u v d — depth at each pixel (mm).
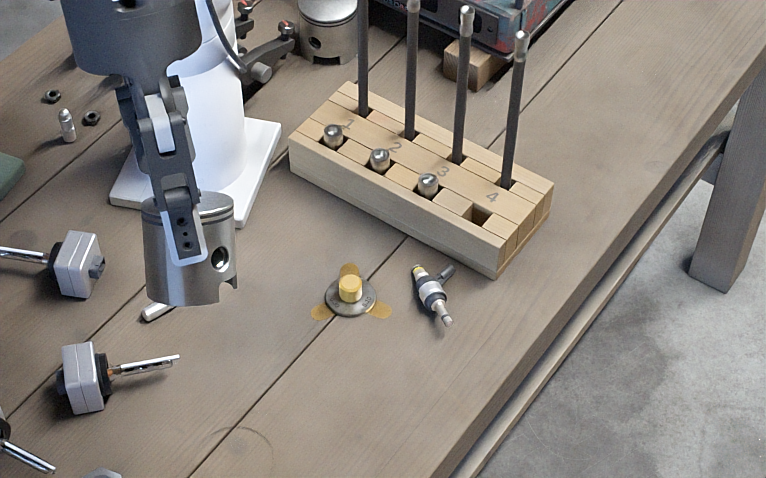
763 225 2237
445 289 1132
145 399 1059
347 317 1113
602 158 1231
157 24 749
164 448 1031
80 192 1197
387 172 1156
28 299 1121
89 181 1206
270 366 1081
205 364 1081
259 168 1199
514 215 1126
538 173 1218
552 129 1254
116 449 1030
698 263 2132
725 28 1347
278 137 1237
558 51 1322
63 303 1119
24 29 2525
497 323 1111
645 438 1972
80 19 748
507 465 1941
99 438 1036
